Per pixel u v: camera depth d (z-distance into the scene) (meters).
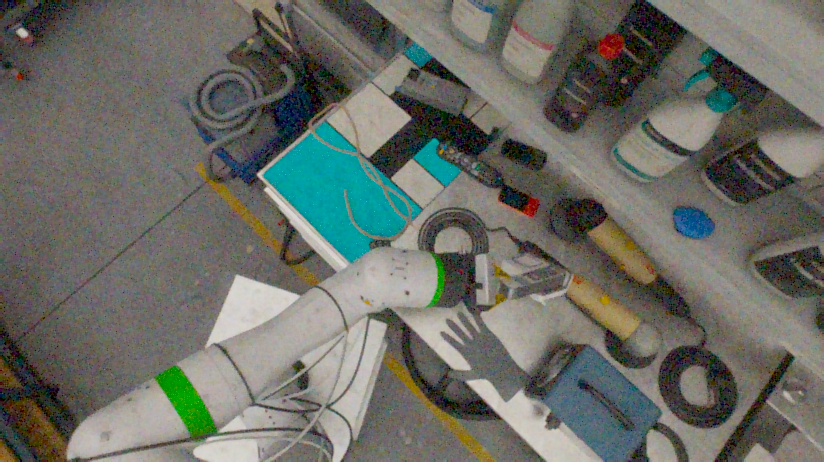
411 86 1.283
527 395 1.066
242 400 0.677
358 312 0.818
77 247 2.075
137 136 2.240
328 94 2.335
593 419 0.943
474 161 1.235
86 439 0.574
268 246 2.100
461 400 1.931
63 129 2.240
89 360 1.938
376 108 1.304
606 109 0.821
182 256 2.076
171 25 2.429
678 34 0.637
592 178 0.778
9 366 1.923
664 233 0.743
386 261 0.728
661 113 0.648
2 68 2.224
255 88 1.784
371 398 1.924
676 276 1.188
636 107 0.824
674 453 1.066
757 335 1.150
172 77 2.339
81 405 1.887
